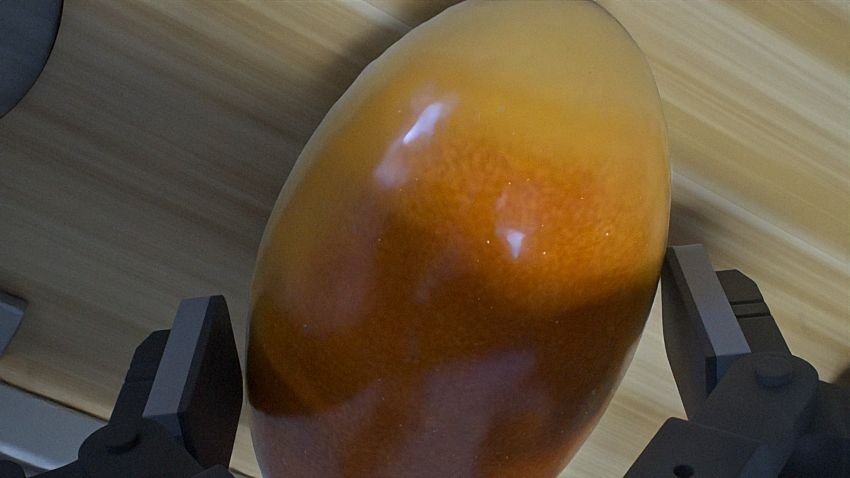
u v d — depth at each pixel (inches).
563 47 7.11
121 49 8.25
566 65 7.08
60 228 9.16
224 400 8.19
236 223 9.11
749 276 9.35
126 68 8.34
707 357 7.12
